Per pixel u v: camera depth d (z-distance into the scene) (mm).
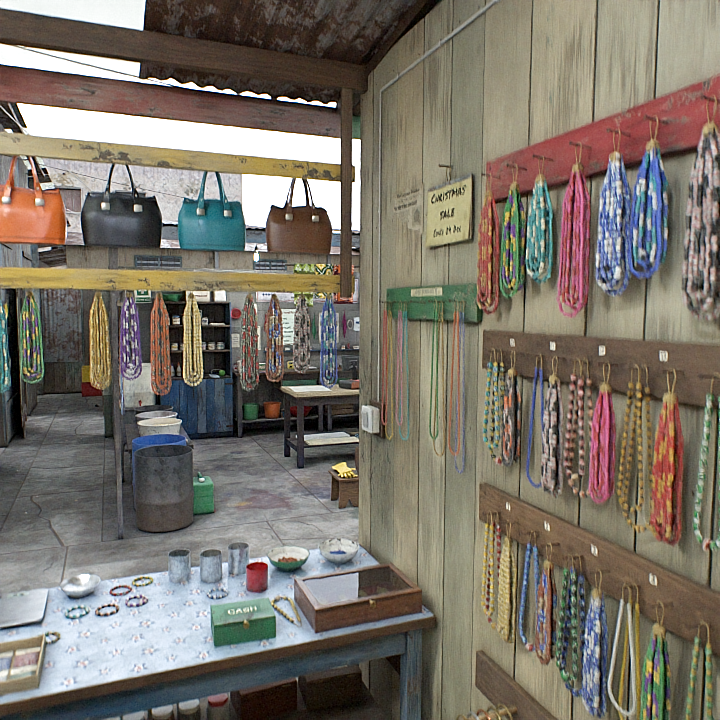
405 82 2009
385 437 2239
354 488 5317
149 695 1620
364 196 2353
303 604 1878
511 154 1463
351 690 2222
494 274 1499
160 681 1588
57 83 2219
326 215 2350
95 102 2268
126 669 1596
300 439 6563
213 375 8137
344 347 9001
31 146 1933
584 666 1223
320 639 1745
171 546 4443
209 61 2083
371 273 2312
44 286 1977
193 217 2149
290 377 8298
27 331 2004
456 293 1712
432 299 1840
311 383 8411
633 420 1123
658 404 1117
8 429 7724
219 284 2178
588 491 1232
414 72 1949
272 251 2272
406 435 2074
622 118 1148
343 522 4952
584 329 1286
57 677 1560
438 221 1808
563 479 1357
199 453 7243
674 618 1072
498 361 1536
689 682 1073
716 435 1014
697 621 1029
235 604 1812
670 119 1051
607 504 1240
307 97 2545
